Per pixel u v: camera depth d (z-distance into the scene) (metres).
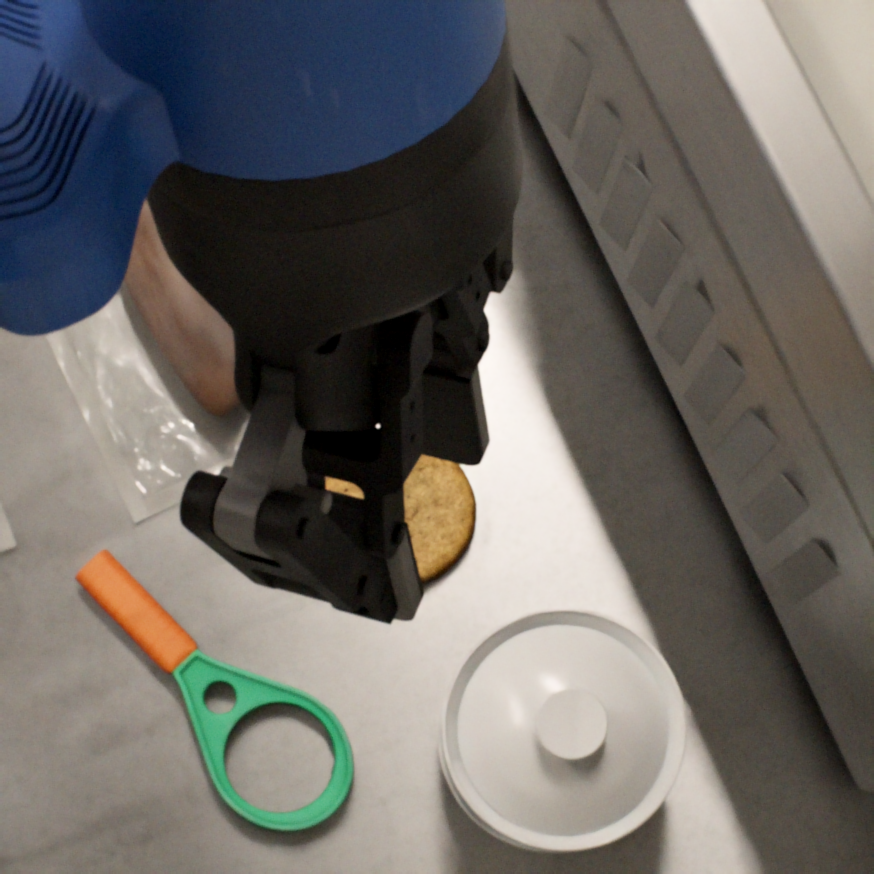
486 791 0.790
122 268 0.330
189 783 0.841
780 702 0.870
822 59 0.690
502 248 0.476
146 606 0.843
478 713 0.792
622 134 0.782
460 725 0.796
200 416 0.879
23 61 0.338
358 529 0.439
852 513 0.702
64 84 0.334
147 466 0.872
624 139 0.782
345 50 0.319
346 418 0.403
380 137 0.337
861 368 0.635
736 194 0.682
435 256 0.368
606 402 0.896
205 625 0.858
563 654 0.796
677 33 0.670
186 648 0.841
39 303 0.319
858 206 0.637
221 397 0.855
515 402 0.892
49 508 0.864
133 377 0.881
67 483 0.867
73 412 0.875
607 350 0.901
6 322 0.324
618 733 0.786
